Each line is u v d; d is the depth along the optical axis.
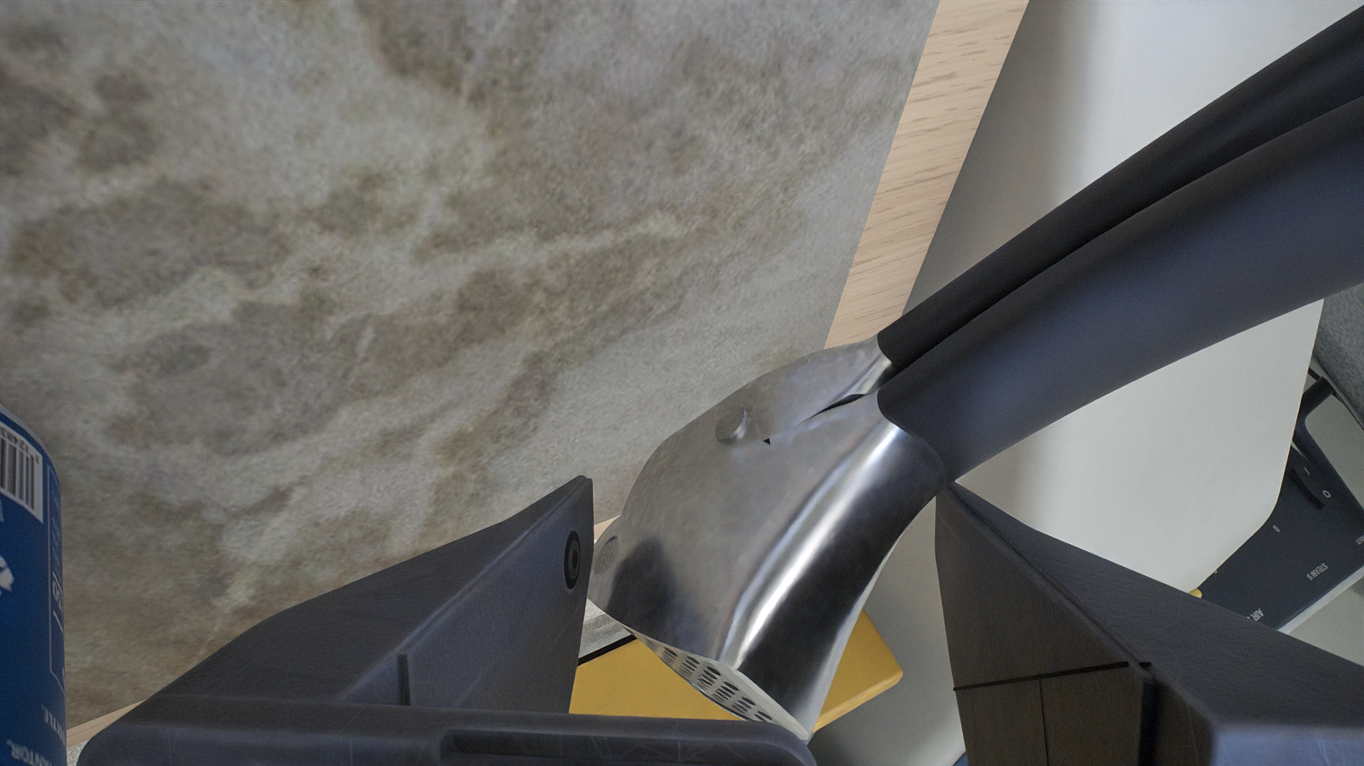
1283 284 0.104
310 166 0.152
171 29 0.126
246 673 0.071
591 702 0.332
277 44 0.136
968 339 0.120
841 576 0.123
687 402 0.268
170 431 0.175
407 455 0.218
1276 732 0.061
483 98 0.161
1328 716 0.062
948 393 0.120
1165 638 0.076
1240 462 0.356
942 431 0.122
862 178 0.237
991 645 0.108
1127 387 0.292
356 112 0.150
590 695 0.334
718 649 0.114
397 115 0.155
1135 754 0.071
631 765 0.060
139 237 0.145
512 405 0.226
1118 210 0.117
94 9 0.120
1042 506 0.294
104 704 0.222
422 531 0.243
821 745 0.487
